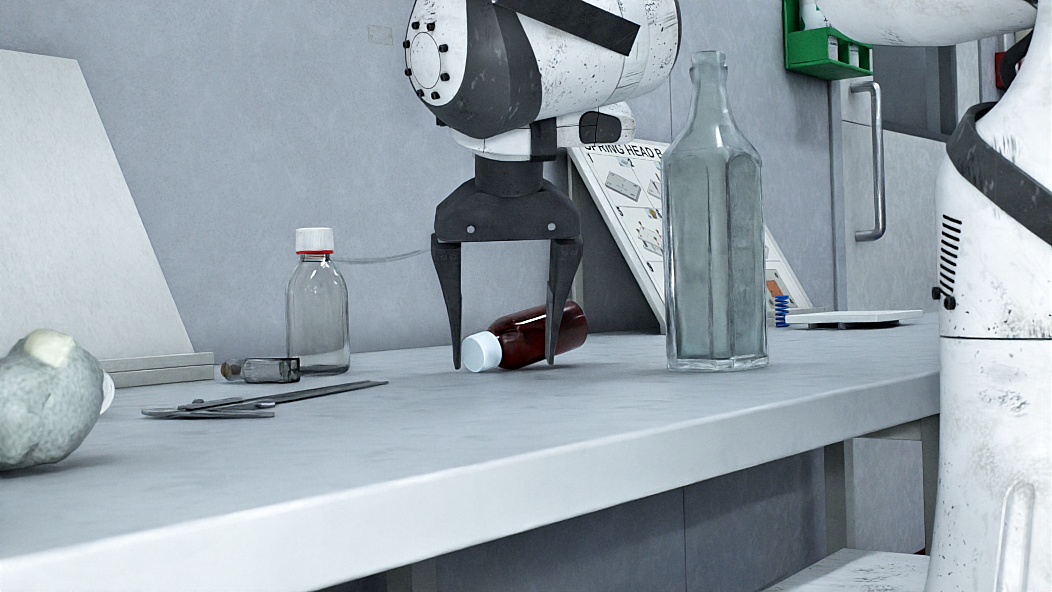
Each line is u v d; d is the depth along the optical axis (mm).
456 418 637
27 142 1029
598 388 798
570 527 1741
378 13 1462
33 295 951
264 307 1314
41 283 962
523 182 912
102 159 1078
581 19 738
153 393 882
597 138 895
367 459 490
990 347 527
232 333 1280
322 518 403
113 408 767
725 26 2137
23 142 1026
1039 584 501
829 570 730
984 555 516
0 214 970
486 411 669
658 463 567
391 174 1472
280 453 517
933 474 1021
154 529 355
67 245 1000
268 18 1328
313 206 1373
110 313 993
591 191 1684
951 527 546
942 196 555
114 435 610
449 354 1300
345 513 411
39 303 951
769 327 1772
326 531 404
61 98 1083
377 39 1459
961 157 537
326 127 1391
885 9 589
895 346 1173
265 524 384
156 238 1209
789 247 2313
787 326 1788
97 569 338
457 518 456
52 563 327
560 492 507
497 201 921
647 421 594
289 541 392
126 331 994
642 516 1890
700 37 2067
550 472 502
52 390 479
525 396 756
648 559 1900
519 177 909
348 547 412
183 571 360
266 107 1323
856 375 835
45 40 1121
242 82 1298
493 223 929
